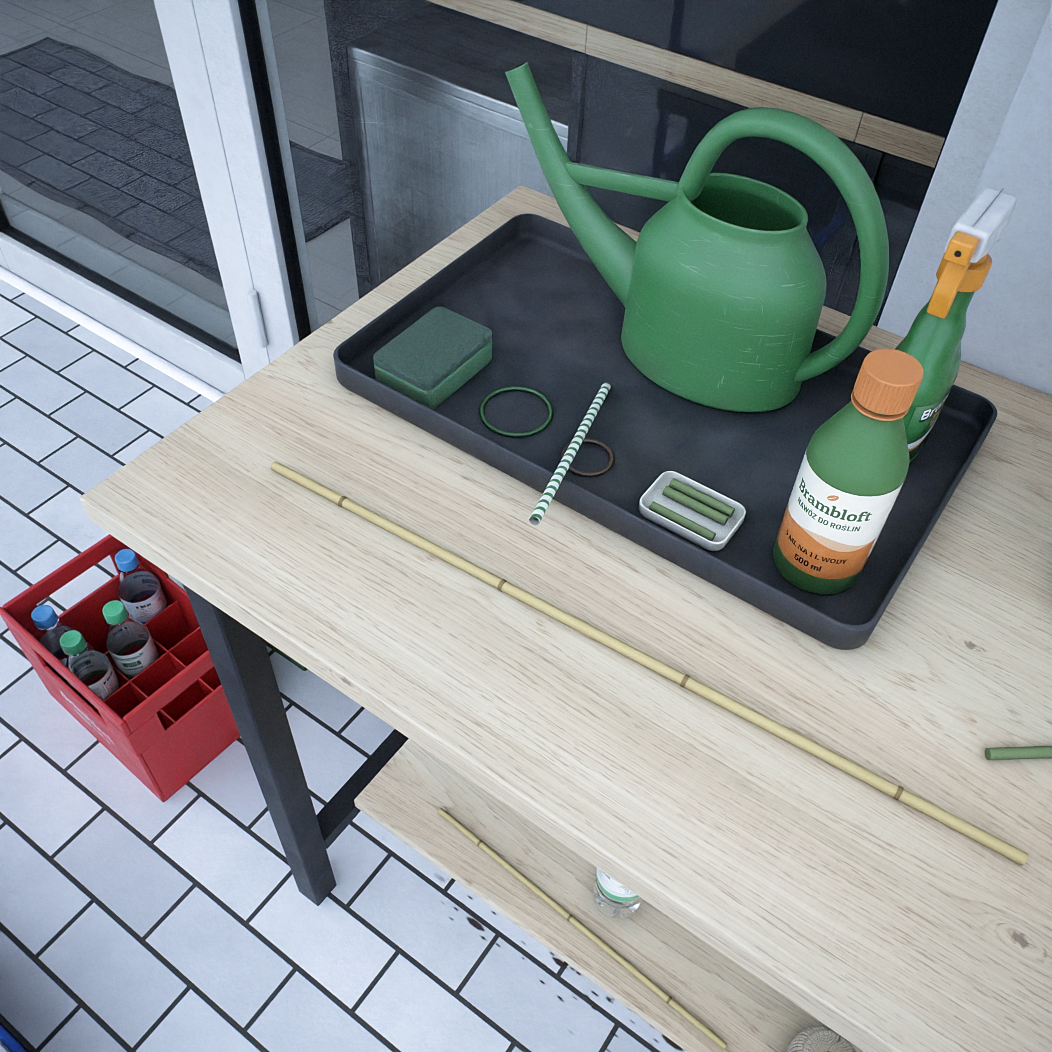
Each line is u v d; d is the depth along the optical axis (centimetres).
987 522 78.6
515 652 69.1
